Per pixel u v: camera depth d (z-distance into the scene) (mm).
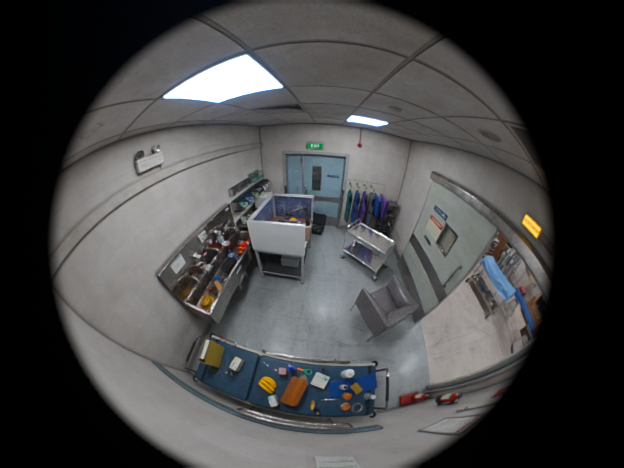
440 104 366
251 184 3258
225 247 2424
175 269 1368
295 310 2453
